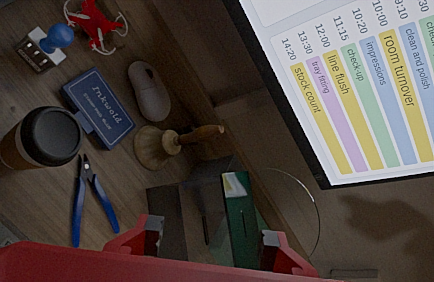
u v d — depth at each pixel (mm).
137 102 592
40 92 465
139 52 630
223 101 675
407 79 421
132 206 545
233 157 634
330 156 538
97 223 492
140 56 630
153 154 569
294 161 699
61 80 494
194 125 713
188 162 673
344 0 395
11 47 445
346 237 776
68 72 506
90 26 520
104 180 515
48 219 438
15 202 411
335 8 404
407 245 718
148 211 569
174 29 619
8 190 407
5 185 406
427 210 644
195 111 694
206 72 649
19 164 376
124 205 534
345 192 697
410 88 426
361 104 465
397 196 652
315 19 421
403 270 770
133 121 560
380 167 515
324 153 539
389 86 435
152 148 566
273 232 205
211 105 673
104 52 566
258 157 731
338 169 548
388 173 516
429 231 672
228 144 715
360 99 462
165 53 635
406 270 766
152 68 606
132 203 547
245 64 606
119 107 544
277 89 502
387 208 679
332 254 832
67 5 528
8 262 142
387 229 713
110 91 536
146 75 586
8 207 403
